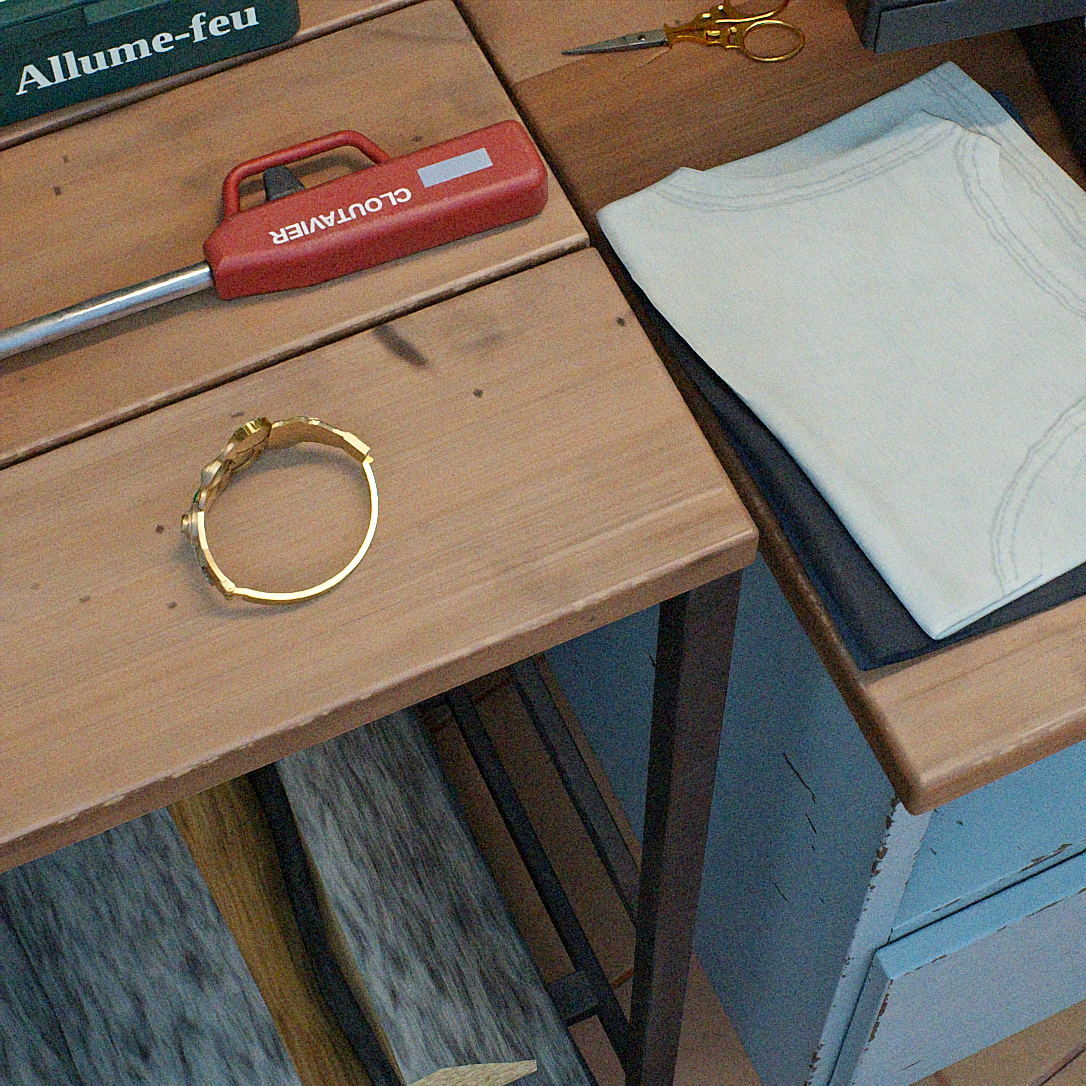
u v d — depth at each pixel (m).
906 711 0.830
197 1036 1.096
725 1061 1.335
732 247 0.919
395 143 0.784
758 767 1.070
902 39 0.895
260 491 0.715
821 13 1.000
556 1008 1.219
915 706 0.831
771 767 1.048
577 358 0.739
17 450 0.723
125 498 0.714
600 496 0.713
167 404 0.736
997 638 0.845
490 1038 1.135
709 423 0.894
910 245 0.920
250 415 0.729
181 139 0.786
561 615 0.694
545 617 0.693
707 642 0.765
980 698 0.833
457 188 0.748
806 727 0.971
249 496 0.714
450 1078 1.116
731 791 1.136
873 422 0.878
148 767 0.668
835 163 0.943
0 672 0.683
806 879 1.063
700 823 0.903
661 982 1.053
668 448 0.722
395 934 1.137
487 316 0.748
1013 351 0.894
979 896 1.059
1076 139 0.949
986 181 0.937
